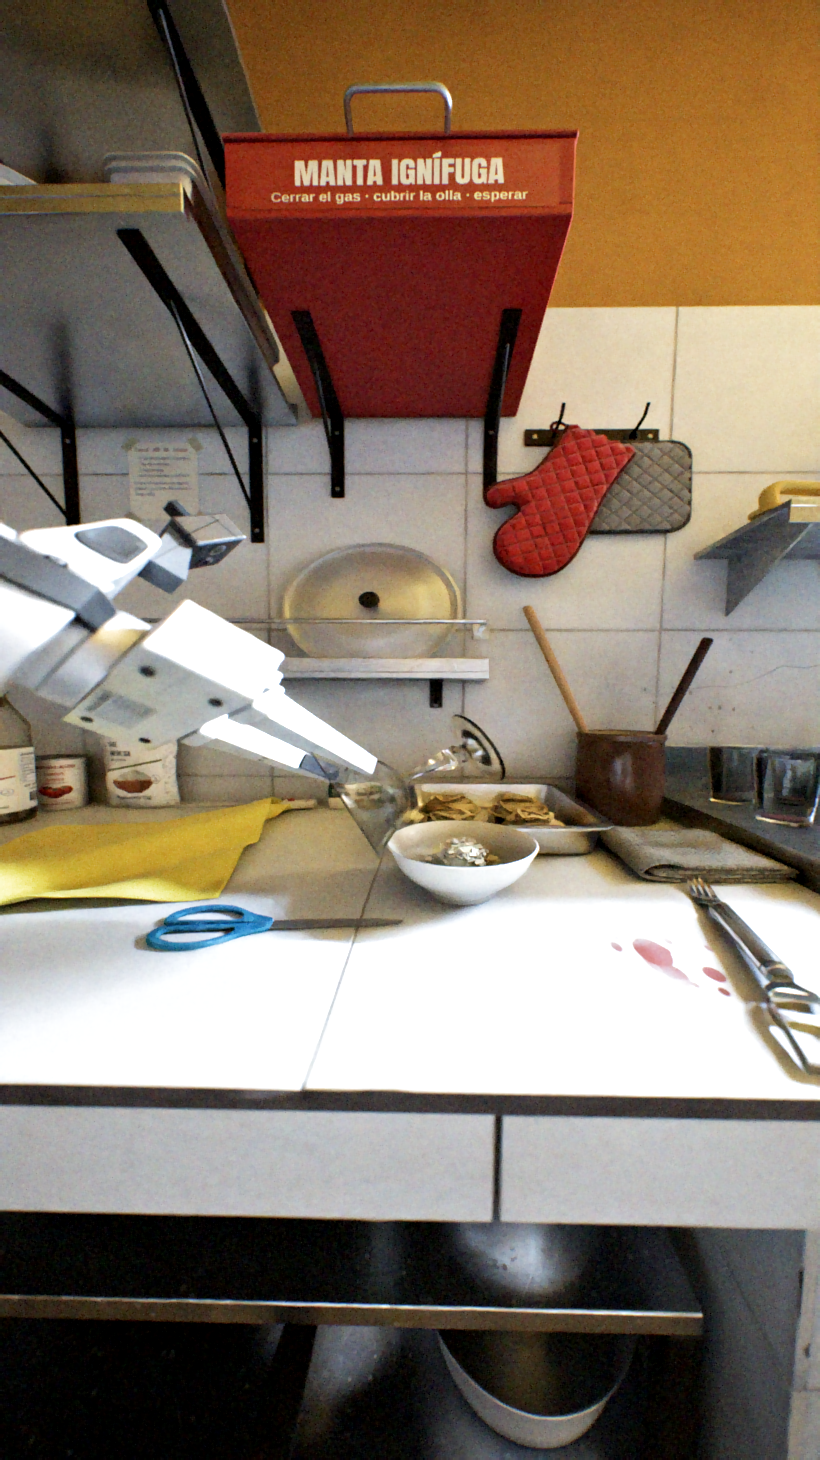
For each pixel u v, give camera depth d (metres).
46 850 0.454
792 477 0.715
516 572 0.698
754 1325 0.285
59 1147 0.206
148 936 0.322
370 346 0.569
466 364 0.599
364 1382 0.377
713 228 0.691
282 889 0.414
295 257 0.456
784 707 0.745
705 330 0.698
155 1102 0.205
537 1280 0.321
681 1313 0.305
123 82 0.522
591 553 0.729
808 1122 0.200
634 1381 0.378
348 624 0.698
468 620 0.659
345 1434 0.350
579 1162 0.203
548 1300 0.311
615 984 0.277
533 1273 0.325
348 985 0.275
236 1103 0.204
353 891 0.410
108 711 0.233
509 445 0.717
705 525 0.723
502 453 0.718
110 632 0.198
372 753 0.763
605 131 0.682
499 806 0.665
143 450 0.726
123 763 0.715
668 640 0.739
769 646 0.737
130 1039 0.229
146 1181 0.207
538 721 0.754
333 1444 0.345
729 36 0.668
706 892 0.405
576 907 0.381
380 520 0.730
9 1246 0.340
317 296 0.499
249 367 0.592
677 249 0.694
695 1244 0.349
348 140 0.413
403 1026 0.240
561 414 0.660
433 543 0.732
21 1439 0.347
